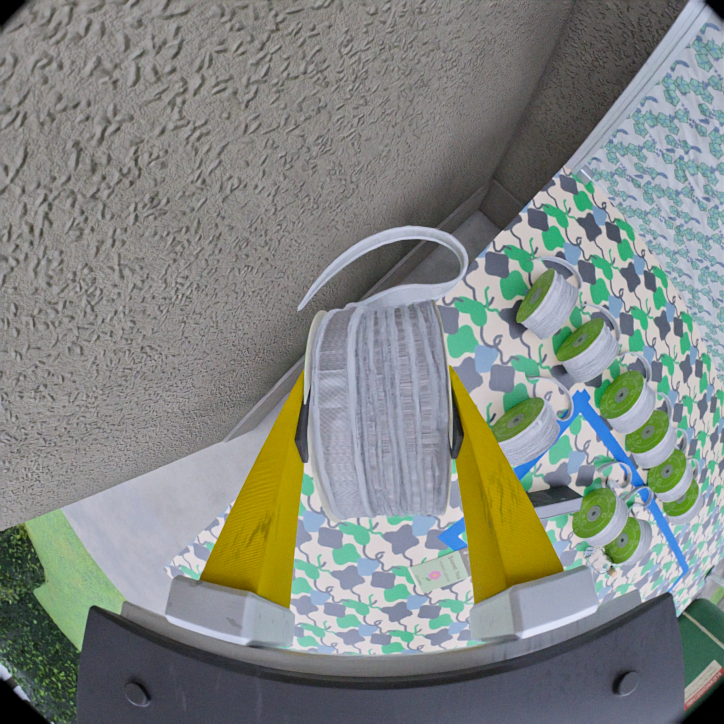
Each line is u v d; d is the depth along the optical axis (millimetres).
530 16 254
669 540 407
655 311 445
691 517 324
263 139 251
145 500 1454
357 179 449
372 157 422
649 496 424
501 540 55
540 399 407
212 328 474
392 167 493
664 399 435
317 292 735
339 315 129
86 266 192
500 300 476
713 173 192
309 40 172
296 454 91
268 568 56
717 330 365
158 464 719
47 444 262
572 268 457
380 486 103
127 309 279
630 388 387
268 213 362
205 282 370
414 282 1375
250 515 64
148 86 119
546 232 473
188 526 1423
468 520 78
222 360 601
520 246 476
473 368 476
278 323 695
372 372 105
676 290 439
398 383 101
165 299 326
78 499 421
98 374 298
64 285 181
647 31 155
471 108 476
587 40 305
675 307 439
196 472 1428
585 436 452
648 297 448
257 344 691
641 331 448
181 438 733
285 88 211
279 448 82
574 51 363
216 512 1410
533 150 796
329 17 157
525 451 374
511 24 265
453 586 459
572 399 444
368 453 100
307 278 625
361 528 479
